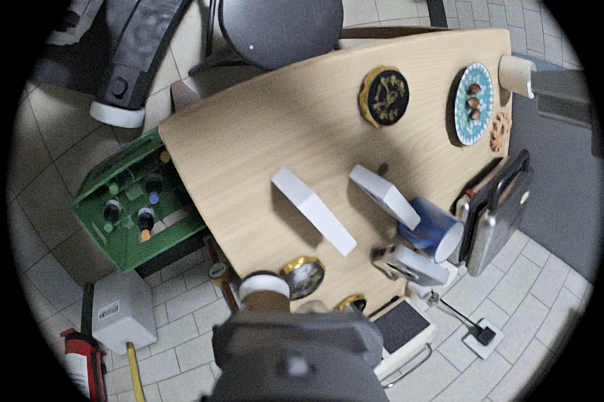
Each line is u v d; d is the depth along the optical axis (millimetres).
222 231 298
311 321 171
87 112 688
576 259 465
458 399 386
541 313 449
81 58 488
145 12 521
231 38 468
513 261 614
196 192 265
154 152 819
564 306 419
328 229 278
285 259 361
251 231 317
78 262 853
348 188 361
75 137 693
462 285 626
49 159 652
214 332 179
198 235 1079
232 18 449
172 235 815
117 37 526
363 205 389
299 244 361
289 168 306
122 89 548
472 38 362
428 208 411
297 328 165
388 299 567
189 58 808
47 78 440
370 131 338
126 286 697
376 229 428
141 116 693
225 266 799
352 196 370
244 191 291
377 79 293
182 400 509
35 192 646
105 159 779
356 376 90
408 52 313
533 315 459
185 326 723
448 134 424
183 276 904
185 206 1036
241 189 288
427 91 358
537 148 524
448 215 389
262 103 259
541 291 497
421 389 443
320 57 282
